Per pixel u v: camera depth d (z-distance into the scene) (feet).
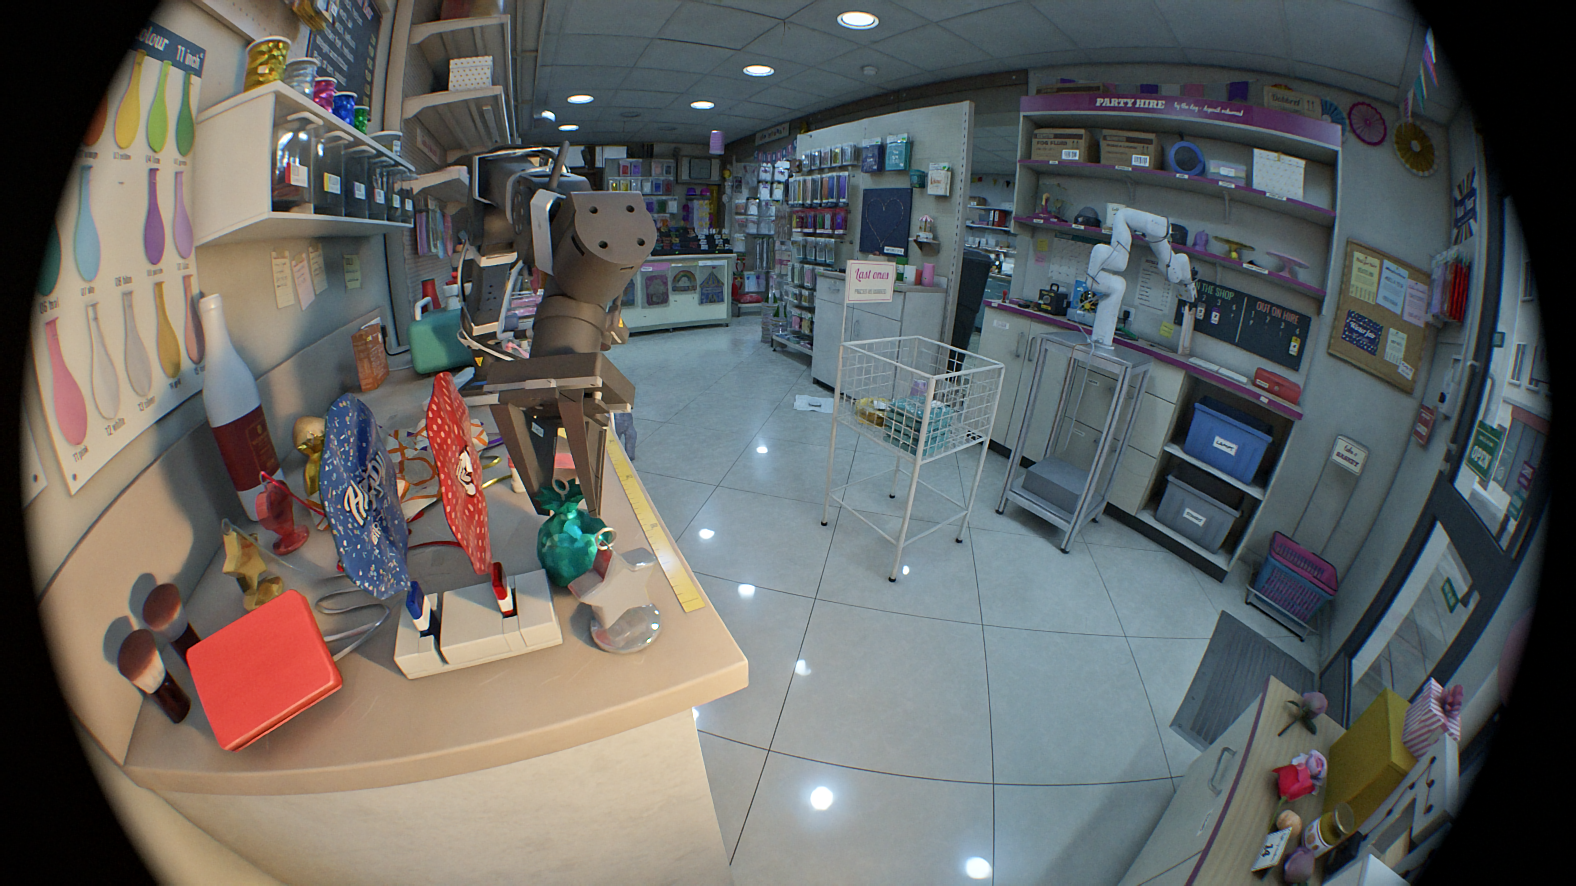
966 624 4.666
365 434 0.651
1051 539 6.087
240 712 0.367
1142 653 3.984
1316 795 0.916
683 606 1.059
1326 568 3.567
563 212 0.869
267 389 1.329
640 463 7.676
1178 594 4.776
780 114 13.212
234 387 0.852
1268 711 1.639
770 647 4.372
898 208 9.475
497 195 1.263
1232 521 4.657
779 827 2.683
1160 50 3.963
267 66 0.592
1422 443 1.812
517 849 0.869
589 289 0.953
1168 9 2.846
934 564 5.623
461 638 0.780
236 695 0.379
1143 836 2.121
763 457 8.096
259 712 0.404
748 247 20.099
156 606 0.324
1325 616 3.495
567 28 5.663
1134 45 4.200
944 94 8.605
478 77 3.186
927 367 9.598
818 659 4.253
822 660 4.242
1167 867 1.323
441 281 5.385
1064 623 4.569
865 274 5.027
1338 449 3.427
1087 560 5.607
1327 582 3.465
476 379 2.310
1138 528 6.171
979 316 20.236
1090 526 6.372
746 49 7.642
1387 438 2.703
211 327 0.731
